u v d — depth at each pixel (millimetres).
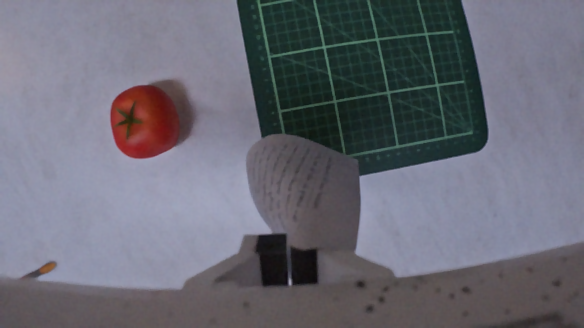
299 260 92
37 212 289
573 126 279
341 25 268
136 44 273
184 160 283
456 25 267
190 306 51
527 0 266
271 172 152
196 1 269
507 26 269
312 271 93
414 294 51
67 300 50
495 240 291
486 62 274
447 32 268
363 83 273
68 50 272
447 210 288
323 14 267
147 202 287
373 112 276
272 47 271
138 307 50
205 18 271
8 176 285
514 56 273
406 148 279
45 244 292
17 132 280
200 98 278
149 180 285
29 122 279
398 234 290
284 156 164
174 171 284
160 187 286
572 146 281
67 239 291
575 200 287
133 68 275
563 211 289
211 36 272
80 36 271
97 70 275
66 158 283
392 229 289
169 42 273
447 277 55
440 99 275
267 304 52
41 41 271
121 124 226
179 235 290
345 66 272
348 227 100
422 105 275
